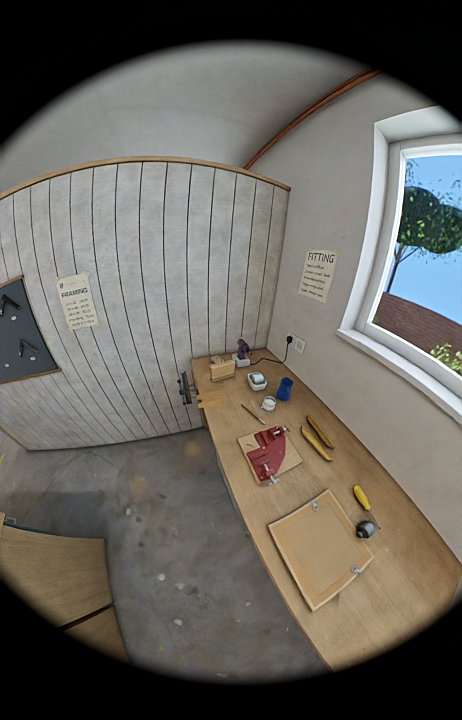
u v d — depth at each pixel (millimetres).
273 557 223
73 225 315
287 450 518
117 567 326
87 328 613
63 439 848
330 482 410
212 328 962
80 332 600
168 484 978
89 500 646
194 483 1028
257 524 307
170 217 512
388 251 392
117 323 688
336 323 622
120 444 1170
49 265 343
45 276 355
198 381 829
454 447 185
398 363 389
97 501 670
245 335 1096
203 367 942
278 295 978
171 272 677
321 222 519
